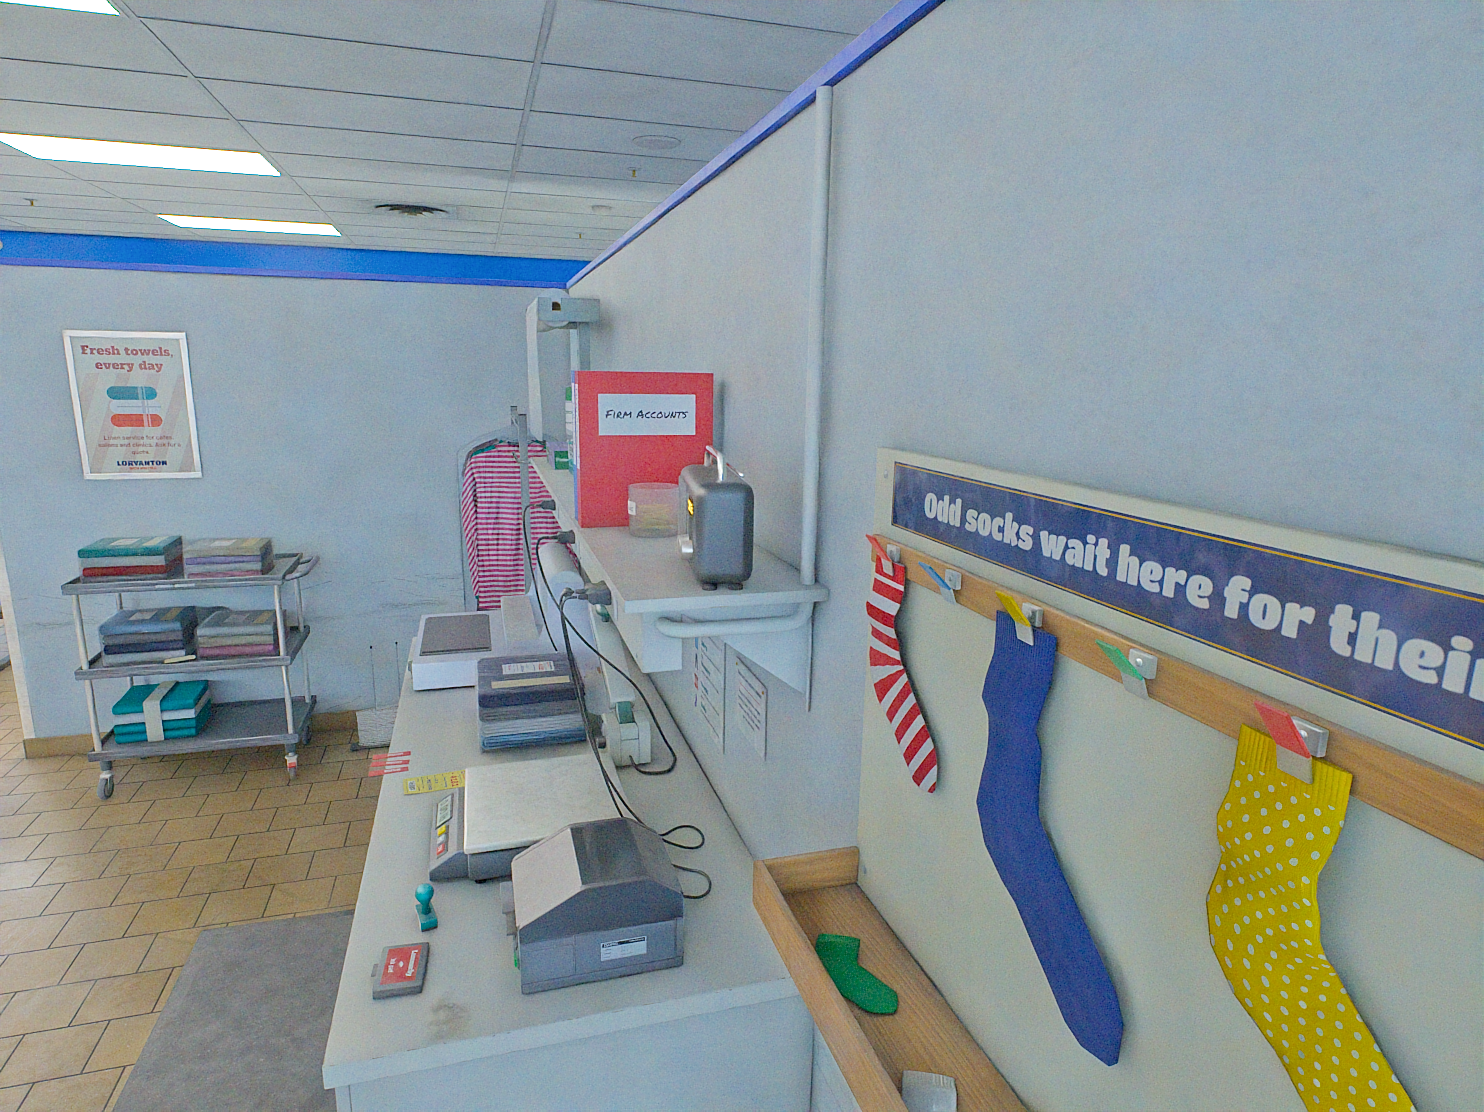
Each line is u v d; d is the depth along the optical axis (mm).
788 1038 1406
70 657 4032
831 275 1208
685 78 3189
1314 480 527
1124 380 676
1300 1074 516
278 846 3373
